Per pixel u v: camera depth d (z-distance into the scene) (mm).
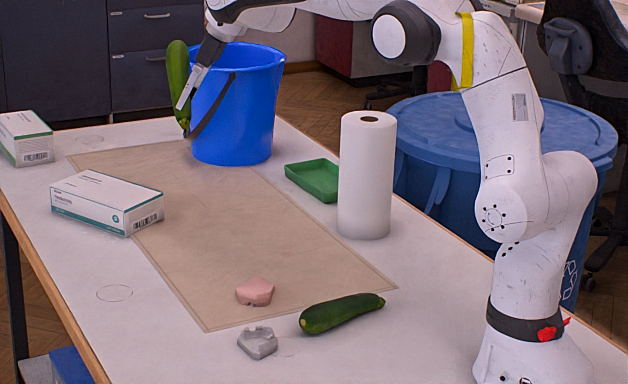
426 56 1540
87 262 2022
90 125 5374
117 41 5200
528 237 1483
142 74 5332
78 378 2486
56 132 2741
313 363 1699
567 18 3446
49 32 5016
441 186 2711
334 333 1793
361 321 1835
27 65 5025
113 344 1735
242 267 2021
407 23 1518
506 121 1496
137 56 5282
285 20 1859
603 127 2936
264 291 1861
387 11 1536
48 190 2362
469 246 2148
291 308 1870
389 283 1976
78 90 5199
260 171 2517
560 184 1502
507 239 1473
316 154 2643
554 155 1562
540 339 1564
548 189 1479
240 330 1792
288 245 2121
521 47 4151
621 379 1682
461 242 2164
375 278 1994
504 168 1479
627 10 4037
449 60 1544
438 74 5264
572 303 2993
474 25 1506
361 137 2066
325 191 2403
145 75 5342
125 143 2677
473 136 2829
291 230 2192
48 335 3387
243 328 1799
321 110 5776
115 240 2121
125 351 1716
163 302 1879
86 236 2135
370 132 2058
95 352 1710
